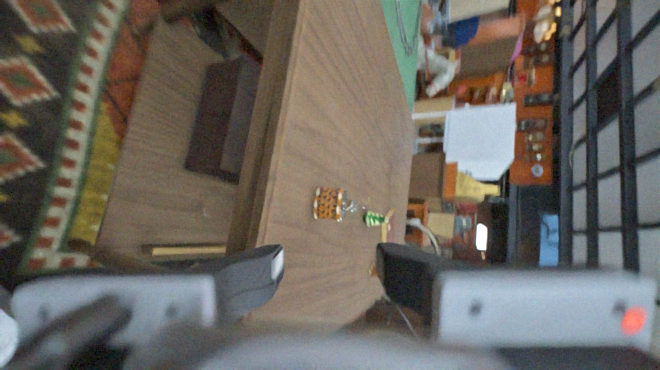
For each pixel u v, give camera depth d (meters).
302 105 0.311
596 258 4.116
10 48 0.539
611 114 3.898
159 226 0.667
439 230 2.847
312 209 0.352
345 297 0.497
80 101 0.645
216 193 0.823
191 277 0.054
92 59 0.660
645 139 3.309
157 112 0.644
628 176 3.451
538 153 6.228
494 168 3.435
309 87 0.323
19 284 0.573
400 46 0.881
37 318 0.051
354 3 0.437
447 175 2.629
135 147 0.605
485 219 9.359
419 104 5.658
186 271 0.057
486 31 4.728
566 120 5.418
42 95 0.585
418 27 1.173
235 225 0.355
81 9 0.635
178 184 0.706
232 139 0.658
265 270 0.101
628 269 3.282
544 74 6.494
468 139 3.270
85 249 0.585
